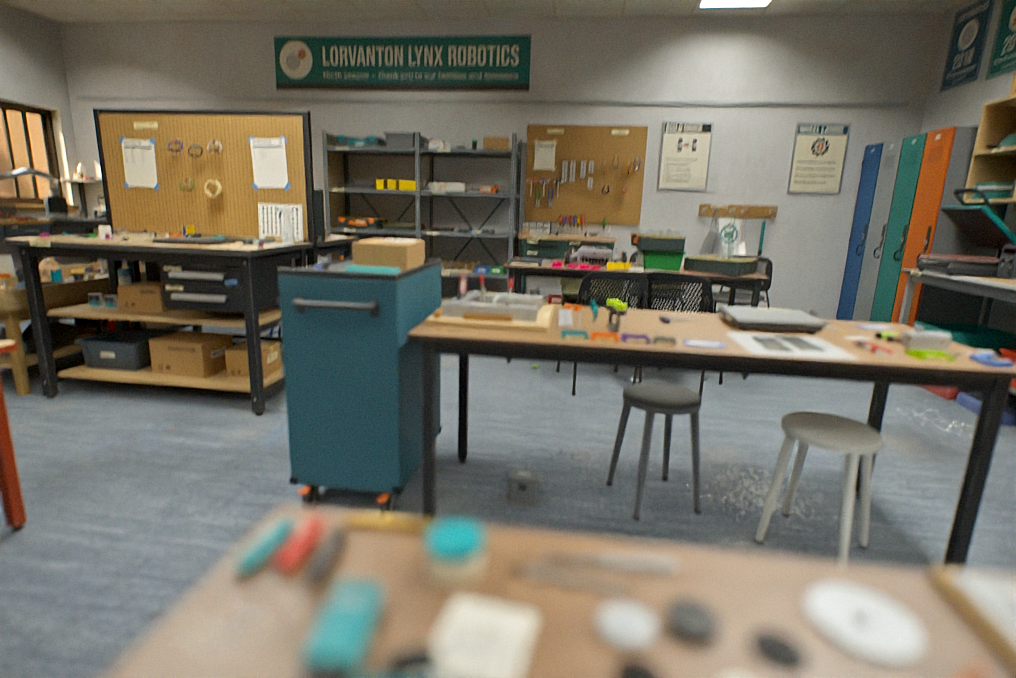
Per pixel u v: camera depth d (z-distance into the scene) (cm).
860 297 481.9
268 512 201.2
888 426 305.0
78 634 142.9
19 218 503.6
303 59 539.8
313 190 325.2
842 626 53.6
